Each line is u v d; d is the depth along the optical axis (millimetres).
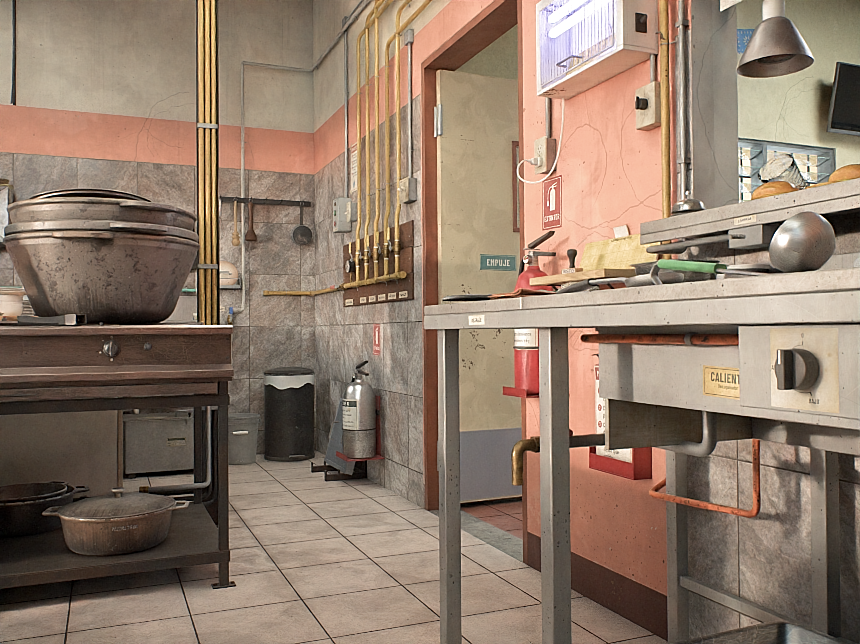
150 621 2225
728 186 2001
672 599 1930
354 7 4588
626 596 2211
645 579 2133
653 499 2101
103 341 2375
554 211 2557
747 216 1569
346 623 2197
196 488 3211
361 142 4470
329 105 5100
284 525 3324
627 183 2202
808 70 4994
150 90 5123
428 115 3603
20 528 2681
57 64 4912
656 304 997
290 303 5398
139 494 2650
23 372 2264
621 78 2226
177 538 2670
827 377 784
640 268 1839
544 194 2614
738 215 1592
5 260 4730
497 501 3759
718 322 896
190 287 5143
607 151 2289
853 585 1541
